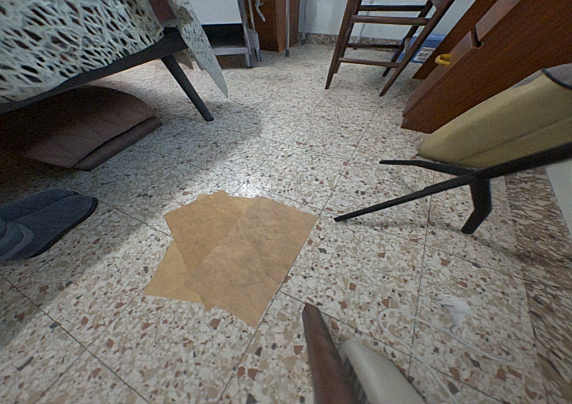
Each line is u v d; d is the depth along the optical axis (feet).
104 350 0.859
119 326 0.915
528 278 0.986
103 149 1.622
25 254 1.070
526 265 1.024
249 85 2.646
